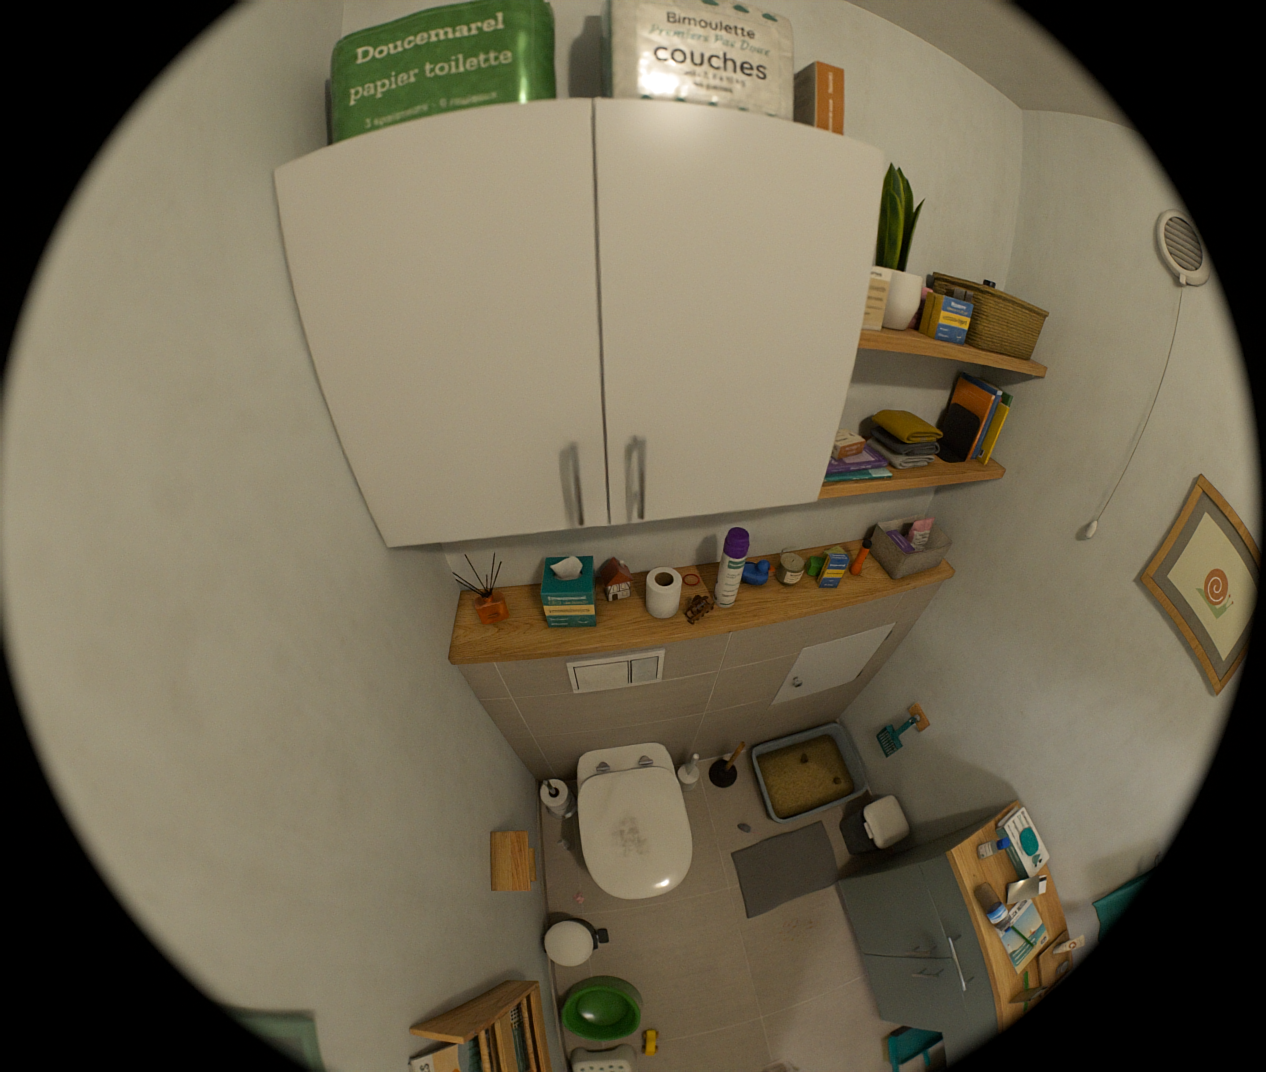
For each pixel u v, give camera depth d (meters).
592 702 1.072
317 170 0.271
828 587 0.975
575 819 1.409
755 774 1.524
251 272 0.272
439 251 0.370
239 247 0.243
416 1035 0.194
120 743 0.100
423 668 0.692
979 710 0.846
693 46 0.288
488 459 0.546
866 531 1.111
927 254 0.612
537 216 0.368
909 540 1.017
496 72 0.287
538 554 0.961
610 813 1.096
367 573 0.543
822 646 1.102
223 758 0.199
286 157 0.267
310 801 0.291
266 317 0.312
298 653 0.349
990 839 0.558
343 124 0.283
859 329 0.497
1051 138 0.311
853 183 0.365
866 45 0.335
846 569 1.025
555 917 1.063
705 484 0.631
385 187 0.310
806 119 0.378
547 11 0.249
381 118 0.295
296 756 0.297
